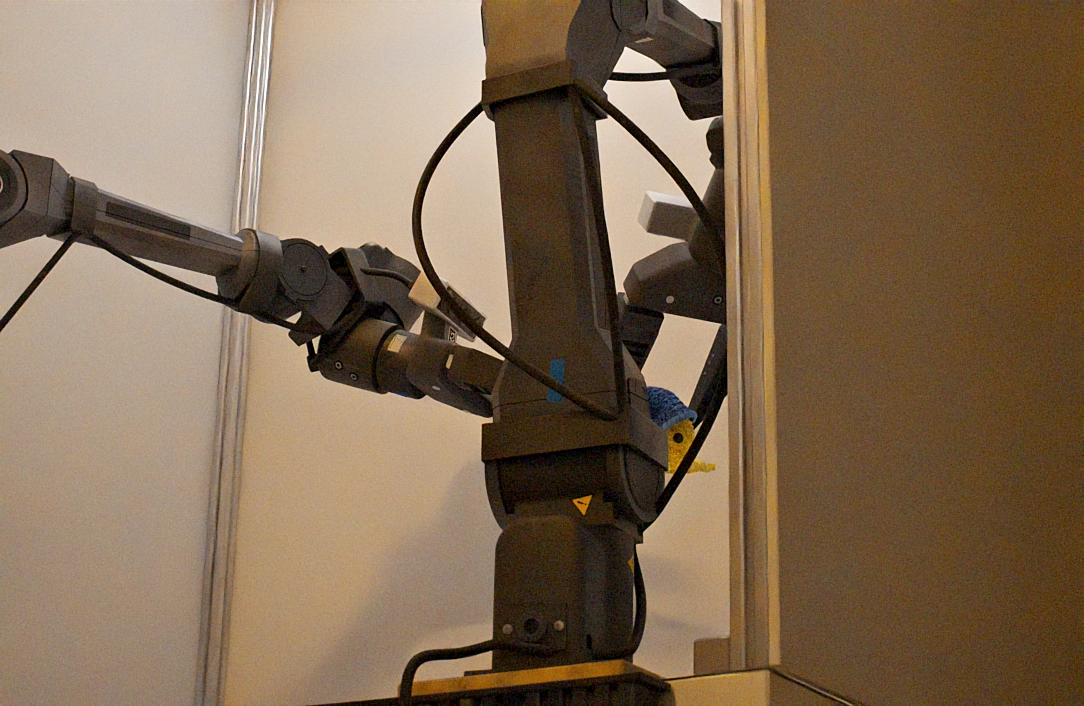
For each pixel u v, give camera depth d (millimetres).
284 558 2018
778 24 1187
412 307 1793
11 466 1844
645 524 1216
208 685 1982
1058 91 1665
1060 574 1432
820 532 1098
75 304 1959
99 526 1924
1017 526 1372
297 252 1743
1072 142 1671
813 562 1083
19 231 1630
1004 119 1523
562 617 1127
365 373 1741
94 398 1955
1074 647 1430
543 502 1198
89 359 1960
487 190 2058
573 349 1211
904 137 1329
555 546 1147
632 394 1203
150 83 2119
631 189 1973
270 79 2261
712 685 1040
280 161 2210
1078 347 1573
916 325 1281
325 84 2218
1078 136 1691
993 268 1432
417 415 2001
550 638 1125
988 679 1272
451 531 1933
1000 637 1304
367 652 1930
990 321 1404
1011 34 1583
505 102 1255
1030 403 1445
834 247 1192
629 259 1945
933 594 1220
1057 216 1592
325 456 2038
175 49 2164
